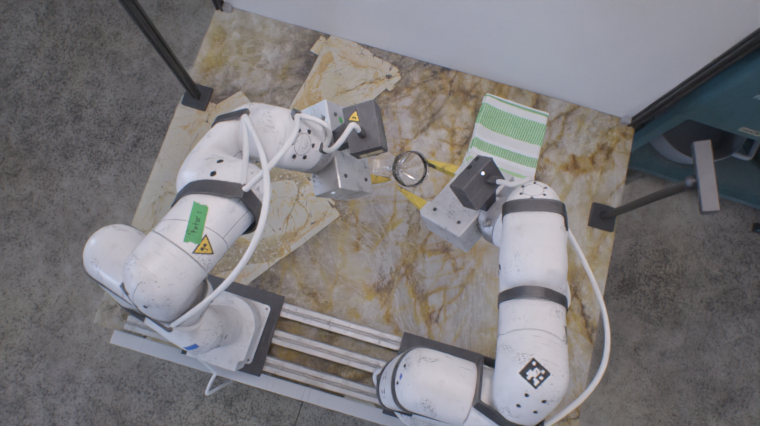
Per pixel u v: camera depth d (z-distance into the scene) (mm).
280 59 1176
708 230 1873
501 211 683
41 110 1866
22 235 1773
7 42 1915
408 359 585
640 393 1747
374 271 1087
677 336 1791
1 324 1711
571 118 1175
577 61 1020
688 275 1836
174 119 1138
